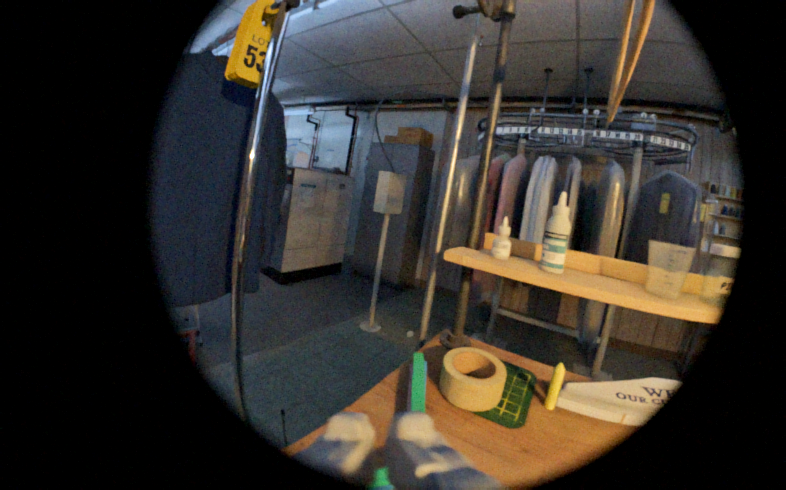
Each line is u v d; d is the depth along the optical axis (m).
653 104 2.151
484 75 2.513
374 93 3.495
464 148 3.267
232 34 0.692
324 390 1.390
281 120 0.909
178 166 0.624
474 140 3.215
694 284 0.427
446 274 3.271
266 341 1.702
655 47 1.535
